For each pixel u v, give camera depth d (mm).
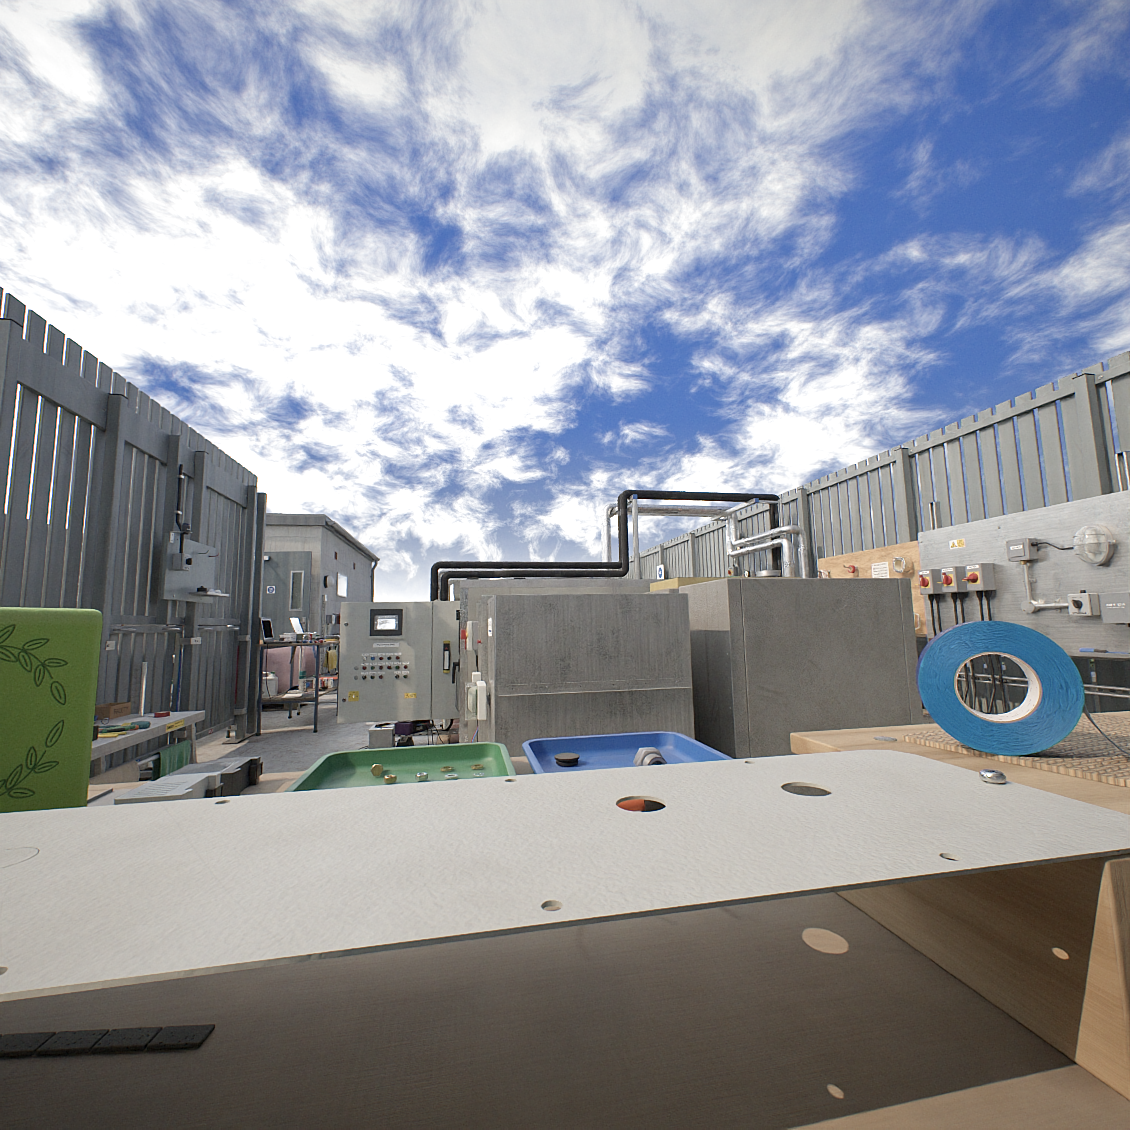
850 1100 164
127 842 189
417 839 187
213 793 422
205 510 4005
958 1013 199
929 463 3832
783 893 146
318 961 237
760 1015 200
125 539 3052
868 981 218
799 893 147
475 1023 199
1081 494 2889
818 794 1738
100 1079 177
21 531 2330
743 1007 204
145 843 188
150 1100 169
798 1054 182
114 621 2911
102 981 114
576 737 591
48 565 2486
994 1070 174
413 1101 166
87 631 400
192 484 3810
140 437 3138
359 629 3666
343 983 222
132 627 3072
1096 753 393
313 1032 196
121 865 171
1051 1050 181
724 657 1775
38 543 2424
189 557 3426
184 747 2600
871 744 453
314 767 483
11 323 2162
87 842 190
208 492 4052
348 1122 160
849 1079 171
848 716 1792
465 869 163
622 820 202
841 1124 156
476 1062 181
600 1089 169
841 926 257
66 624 387
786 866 161
